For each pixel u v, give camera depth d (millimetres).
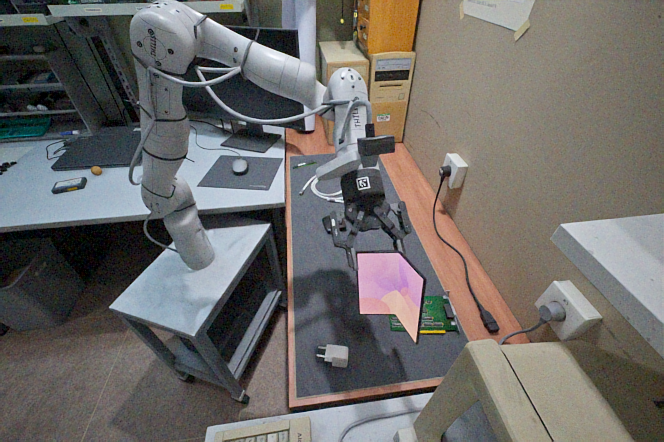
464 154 890
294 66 506
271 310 1297
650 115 411
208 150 1337
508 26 661
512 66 661
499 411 225
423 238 932
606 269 213
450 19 898
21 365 1326
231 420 1161
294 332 700
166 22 435
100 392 1240
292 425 506
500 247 762
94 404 1207
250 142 1368
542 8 569
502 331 699
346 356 610
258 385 1255
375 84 1205
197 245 886
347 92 509
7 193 1102
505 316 728
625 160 448
